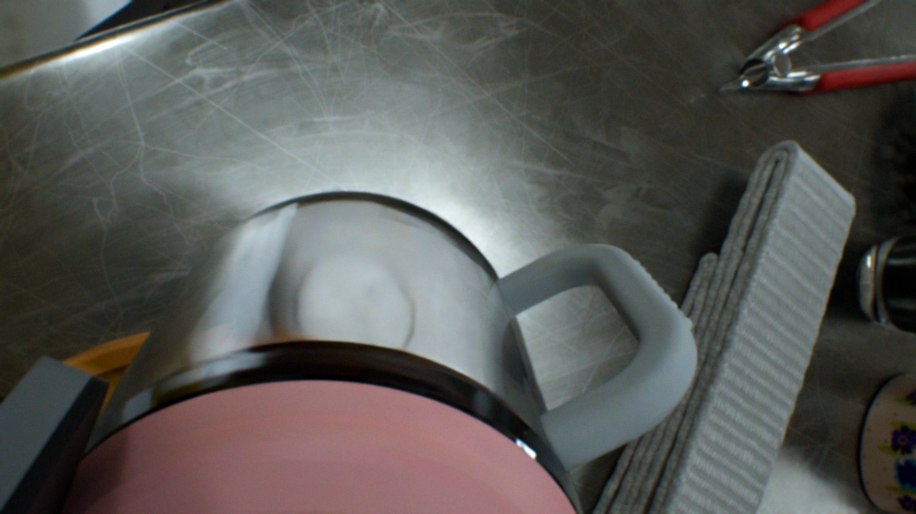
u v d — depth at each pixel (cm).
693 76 35.3
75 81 23.7
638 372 8.9
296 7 27.0
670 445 30.3
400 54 28.8
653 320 9.7
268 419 6.8
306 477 6.6
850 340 39.8
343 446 6.7
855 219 40.3
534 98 31.4
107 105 24.2
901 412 38.5
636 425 8.7
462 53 29.9
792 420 37.6
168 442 6.8
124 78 24.4
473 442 7.3
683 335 9.2
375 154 28.2
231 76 25.9
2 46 38.9
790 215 32.6
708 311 32.5
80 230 23.7
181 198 25.1
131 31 24.6
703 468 29.1
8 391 22.6
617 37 33.4
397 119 28.6
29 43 39.5
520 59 31.1
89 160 23.9
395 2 28.7
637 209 33.6
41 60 23.4
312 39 27.3
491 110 30.5
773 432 31.2
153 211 24.7
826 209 33.8
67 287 23.5
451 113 29.6
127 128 24.4
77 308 23.6
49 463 5.2
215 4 25.9
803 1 39.1
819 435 38.5
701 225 35.3
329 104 27.5
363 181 27.9
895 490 38.1
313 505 6.5
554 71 31.9
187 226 25.2
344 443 6.7
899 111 42.6
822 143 39.2
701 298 33.4
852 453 39.7
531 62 31.4
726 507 29.6
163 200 24.8
